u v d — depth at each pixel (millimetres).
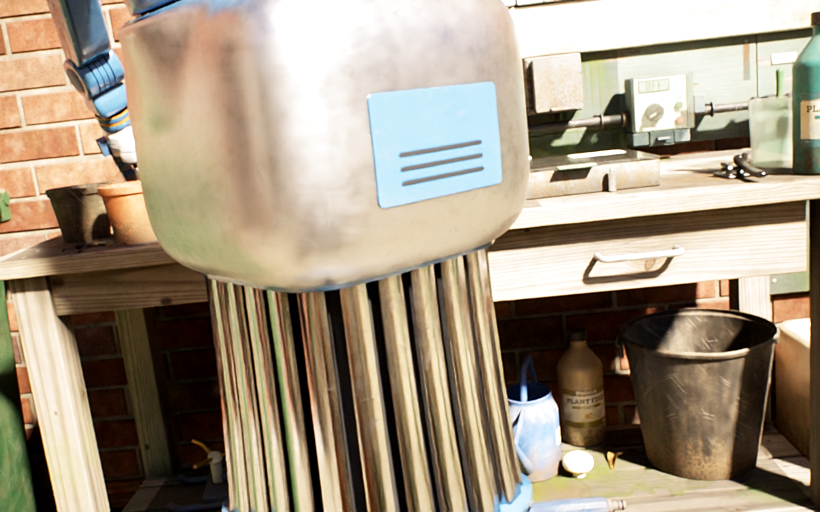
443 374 849
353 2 698
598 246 1223
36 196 1762
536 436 1487
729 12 1602
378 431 799
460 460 899
